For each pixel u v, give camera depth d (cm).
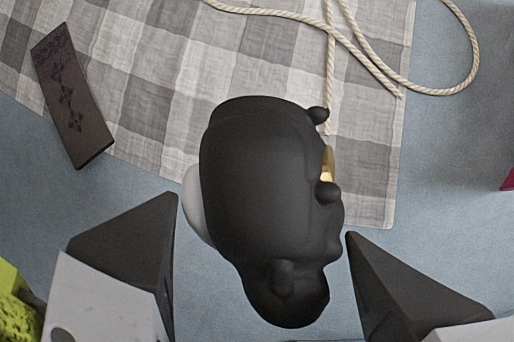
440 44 34.5
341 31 31.4
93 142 18.7
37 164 15.4
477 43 35.5
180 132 23.1
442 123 31.5
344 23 31.8
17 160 14.1
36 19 19.7
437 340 6.2
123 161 20.1
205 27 27.0
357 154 27.8
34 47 18.2
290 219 9.4
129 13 24.6
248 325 18.3
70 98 18.9
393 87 30.6
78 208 16.2
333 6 32.0
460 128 31.9
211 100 25.1
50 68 18.6
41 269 10.6
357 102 29.5
